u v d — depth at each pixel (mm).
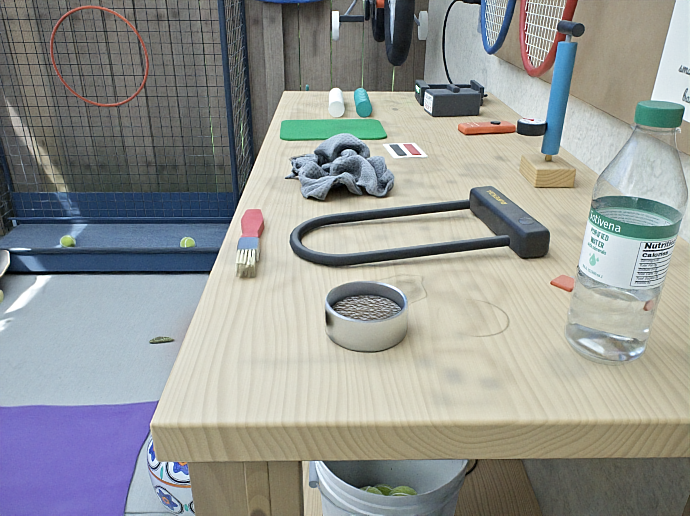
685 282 604
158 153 2848
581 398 438
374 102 1429
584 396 440
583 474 999
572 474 1045
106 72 2676
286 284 594
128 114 2761
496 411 424
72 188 2927
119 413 1727
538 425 417
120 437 1642
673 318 541
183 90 2717
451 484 905
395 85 2725
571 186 866
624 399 437
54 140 2809
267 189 853
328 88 2725
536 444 425
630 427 419
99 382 1870
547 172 856
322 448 422
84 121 2771
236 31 2608
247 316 539
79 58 2489
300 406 428
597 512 947
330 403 431
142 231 2865
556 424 417
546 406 430
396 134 1148
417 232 716
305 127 1175
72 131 2791
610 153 900
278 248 671
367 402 432
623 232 422
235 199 2361
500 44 1264
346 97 1483
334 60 2670
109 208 2915
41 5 2545
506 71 1435
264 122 2790
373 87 2728
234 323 528
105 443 1621
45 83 2691
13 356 1992
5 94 2710
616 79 835
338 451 424
